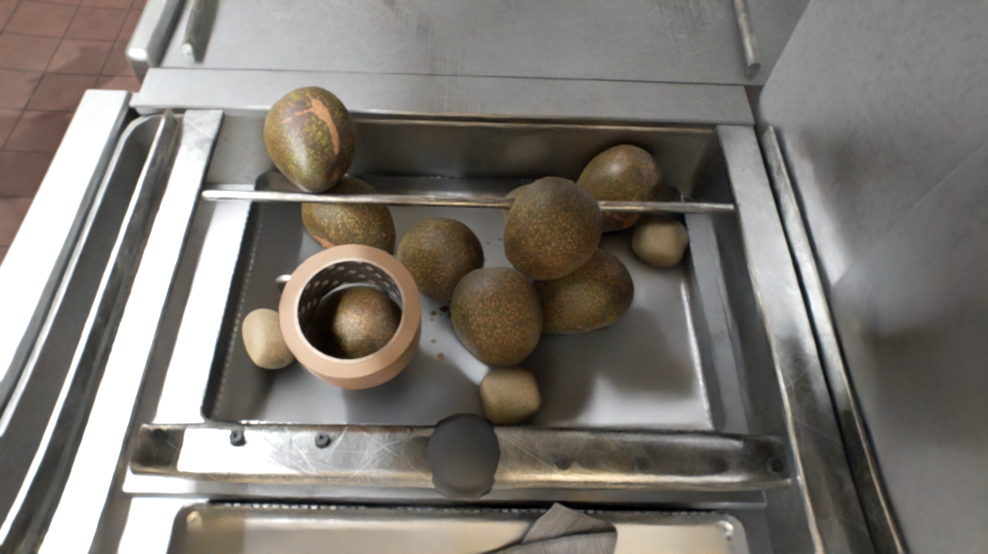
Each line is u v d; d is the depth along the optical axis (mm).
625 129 567
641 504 480
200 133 531
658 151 590
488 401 488
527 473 433
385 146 588
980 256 303
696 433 454
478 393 526
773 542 475
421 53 589
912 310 344
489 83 572
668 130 568
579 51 598
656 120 556
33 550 364
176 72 568
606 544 445
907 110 370
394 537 467
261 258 588
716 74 587
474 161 604
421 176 616
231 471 428
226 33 597
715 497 483
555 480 433
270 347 496
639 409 523
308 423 487
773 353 443
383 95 560
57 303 458
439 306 567
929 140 352
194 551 457
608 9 632
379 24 609
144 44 565
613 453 441
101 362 423
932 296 330
